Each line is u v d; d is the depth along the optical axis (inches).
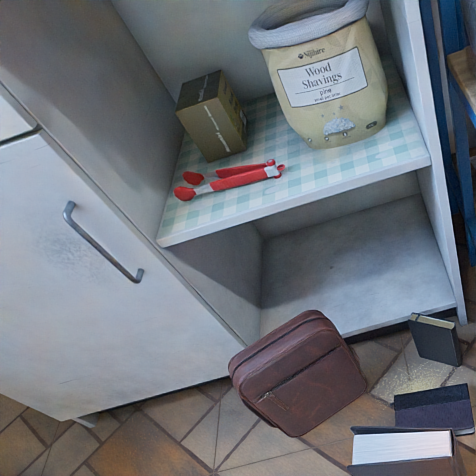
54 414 40.92
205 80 31.78
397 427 26.57
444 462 25.35
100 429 44.85
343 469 36.23
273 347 30.89
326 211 48.64
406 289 40.75
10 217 24.65
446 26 27.54
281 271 46.38
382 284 41.84
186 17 32.75
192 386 44.81
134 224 27.12
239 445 39.89
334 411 38.94
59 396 38.81
